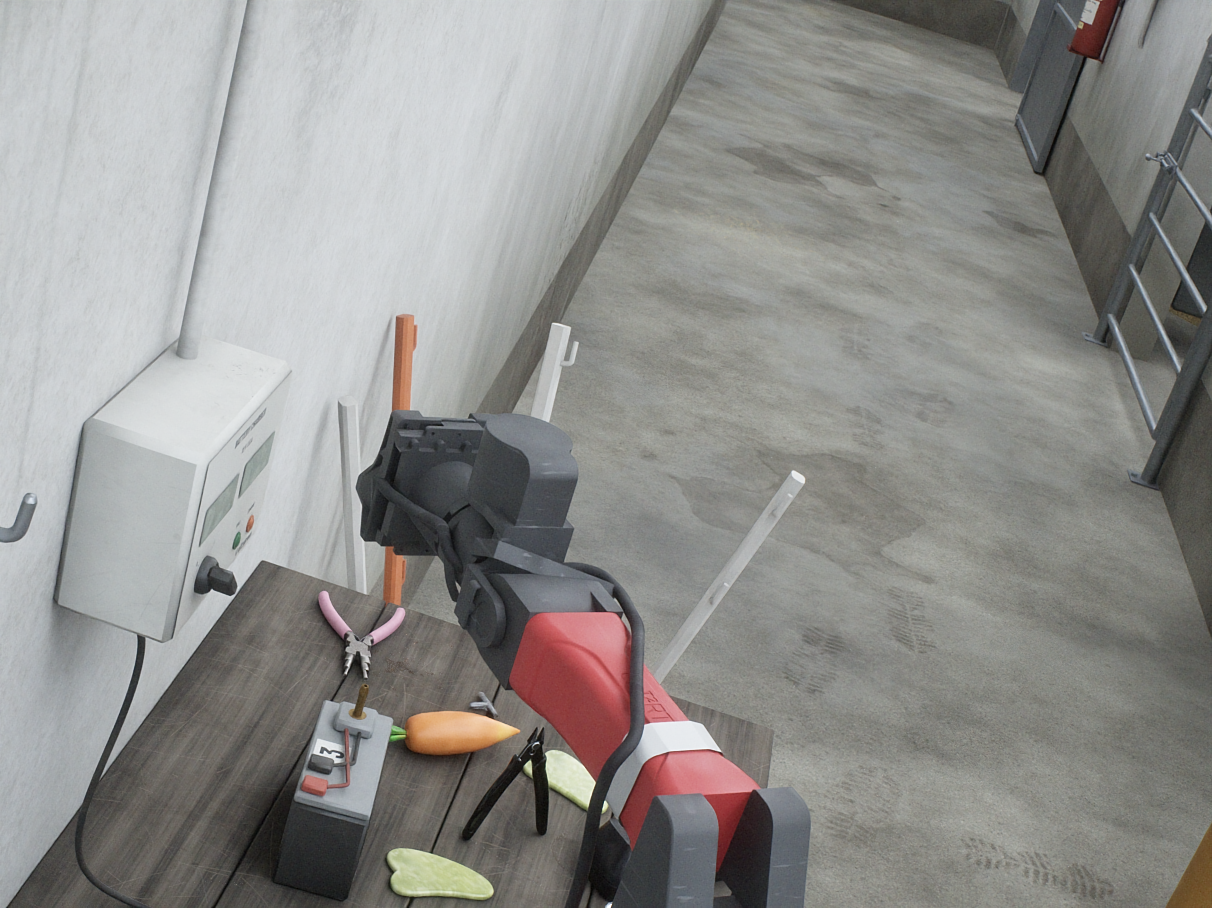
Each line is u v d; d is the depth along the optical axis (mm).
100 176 1087
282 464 1933
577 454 4573
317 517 2262
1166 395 6152
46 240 1034
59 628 1314
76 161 1038
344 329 2030
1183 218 6229
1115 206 7097
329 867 1487
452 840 1609
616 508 4340
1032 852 3366
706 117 8339
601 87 4260
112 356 1229
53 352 1109
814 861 3200
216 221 1279
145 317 1274
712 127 8181
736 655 3820
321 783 1469
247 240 1481
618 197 6322
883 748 3602
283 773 1646
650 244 6319
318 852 1483
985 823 3426
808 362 5582
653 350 5367
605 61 4148
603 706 1021
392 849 1579
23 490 1138
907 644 4030
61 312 1099
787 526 4459
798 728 3604
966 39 12614
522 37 2670
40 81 946
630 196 6818
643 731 988
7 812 1333
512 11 2490
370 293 2116
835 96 9549
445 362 3013
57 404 1149
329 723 1562
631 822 982
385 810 1628
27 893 1428
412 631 1918
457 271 2796
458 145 2403
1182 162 6185
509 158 2977
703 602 2210
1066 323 6660
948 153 8925
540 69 3004
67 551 1250
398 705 1786
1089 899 3259
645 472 4564
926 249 7133
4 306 1004
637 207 6704
